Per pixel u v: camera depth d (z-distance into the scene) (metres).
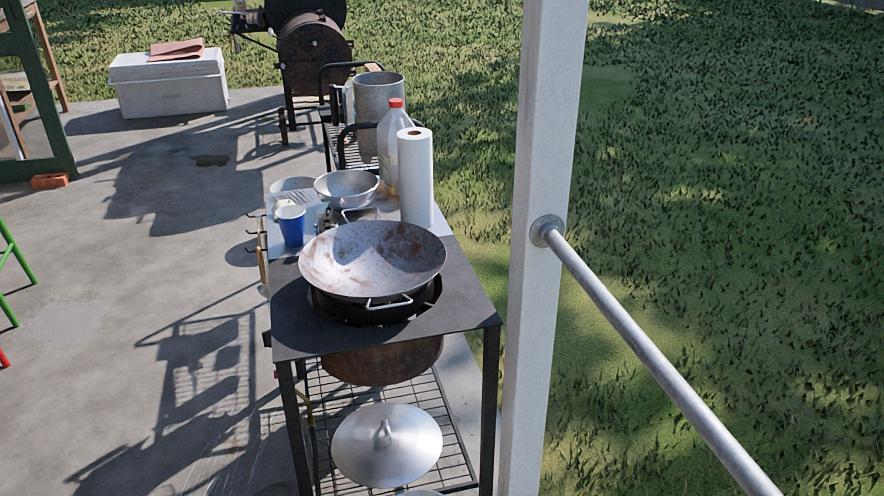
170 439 2.189
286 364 1.367
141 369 2.501
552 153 1.246
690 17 8.259
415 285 1.544
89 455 2.133
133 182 4.031
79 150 4.515
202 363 2.527
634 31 7.556
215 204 3.746
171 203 3.765
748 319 2.694
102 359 2.556
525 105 1.232
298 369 2.414
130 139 4.690
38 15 4.879
